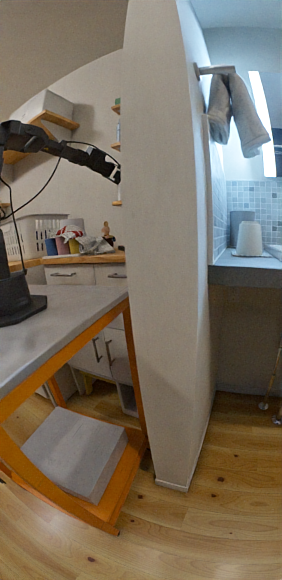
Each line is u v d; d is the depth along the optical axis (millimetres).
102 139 895
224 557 253
